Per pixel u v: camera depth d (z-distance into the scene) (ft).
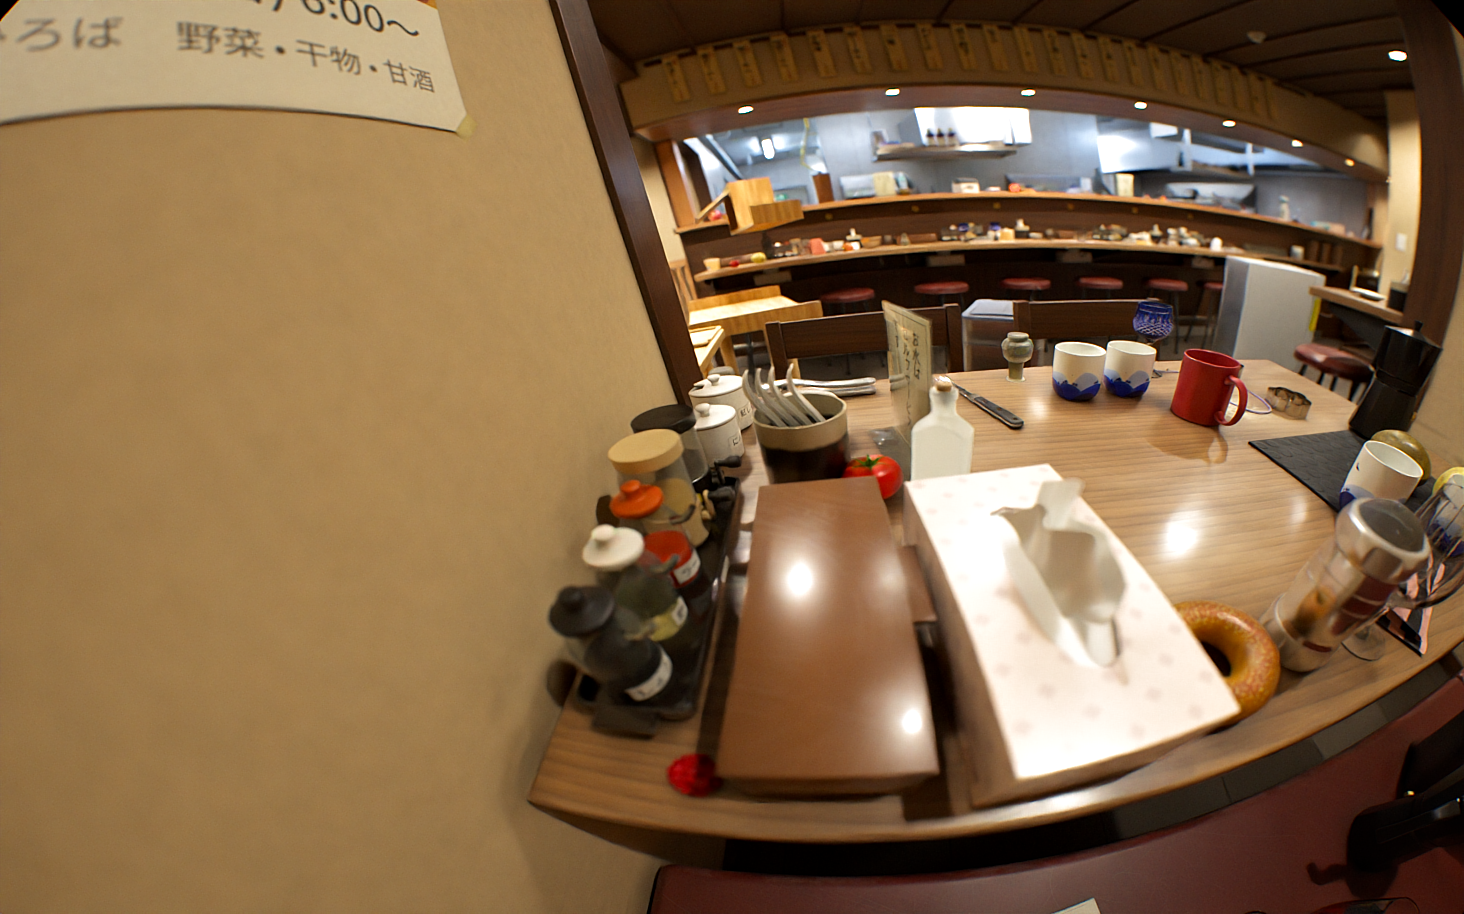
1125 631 0.512
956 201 7.371
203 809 0.193
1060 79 4.267
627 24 3.888
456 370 0.821
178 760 0.200
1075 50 3.700
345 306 0.550
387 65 0.468
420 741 0.567
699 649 0.938
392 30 0.431
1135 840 0.730
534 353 1.102
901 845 1.801
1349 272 4.623
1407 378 0.533
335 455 0.542
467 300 0.849
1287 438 1.020
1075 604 0.563
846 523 1.022
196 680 0.268
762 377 9.594
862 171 13.436
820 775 0.518
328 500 0.523
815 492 1.161
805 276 9.026
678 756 0.757
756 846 1.987
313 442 0.505
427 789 0.534
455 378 0.818
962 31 4.075
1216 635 0.568
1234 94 2.888
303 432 0.488
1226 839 0.537
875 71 5.026
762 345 9.447
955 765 0.617
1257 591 0.643
